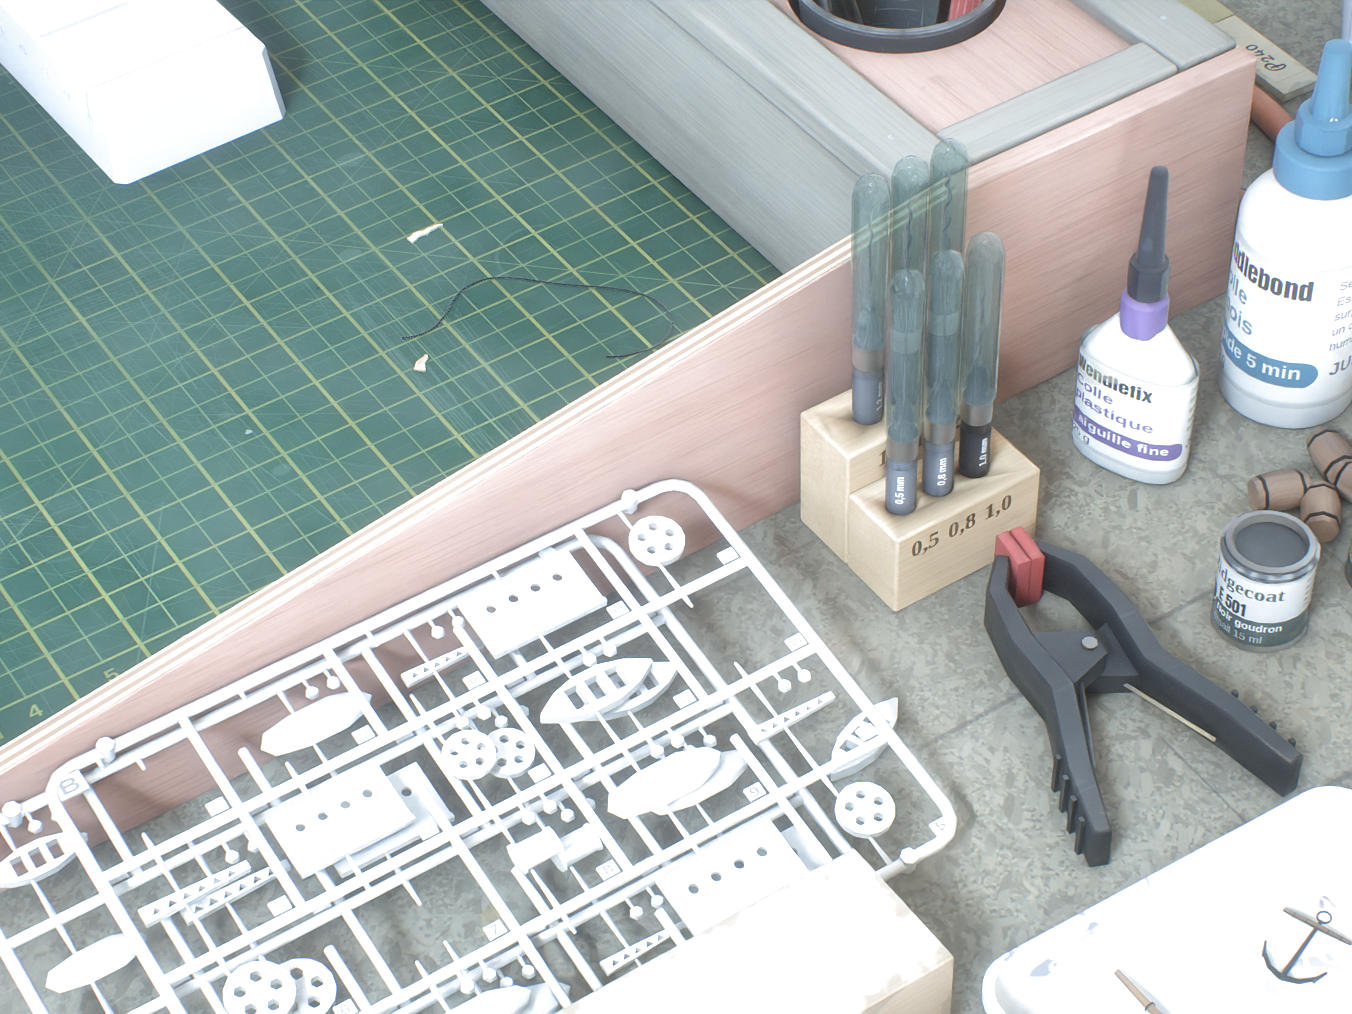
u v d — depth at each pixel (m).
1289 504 0.903
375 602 0.830
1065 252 0.921
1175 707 0.842
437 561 0.835
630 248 0.995
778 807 0.811
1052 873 0.806
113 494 0.912
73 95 1.035
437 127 1.050
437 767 0.842
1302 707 0.848
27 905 0.809
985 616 0.869
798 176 0.938
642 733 0.814
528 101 1.060
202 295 0.984
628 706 0.827
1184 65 0.916
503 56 1.082
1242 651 0.865
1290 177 0.879
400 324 0.969
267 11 1.108
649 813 0.826
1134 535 0.903
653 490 0.867
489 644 0.830
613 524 0.872
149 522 0.902
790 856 0.795
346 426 0.932
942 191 0.874
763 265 0.986
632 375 0.844
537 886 0.808
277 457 0.923
